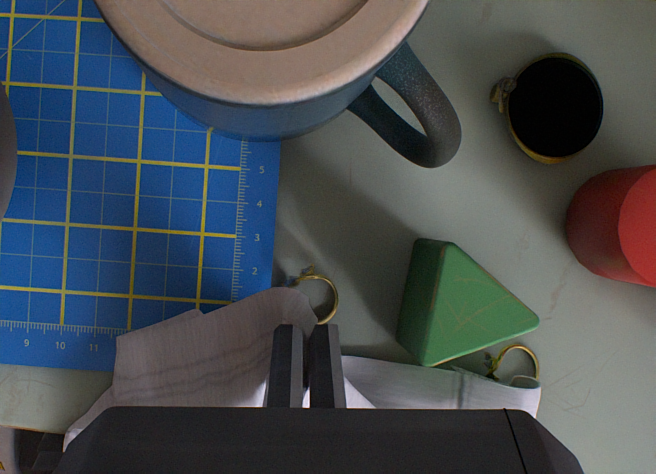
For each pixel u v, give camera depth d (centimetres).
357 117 24.5
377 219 24.7
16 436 81.8
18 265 24.4
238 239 24.4
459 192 24.6
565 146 23.7
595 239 22.3
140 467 12.6
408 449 12.8
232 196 24.4
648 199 20.7
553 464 12.4
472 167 24.6
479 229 24.7
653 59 24.5
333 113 21.3
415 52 24.4
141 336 23.5
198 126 24.2
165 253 24.4
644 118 24.5
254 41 16.3
